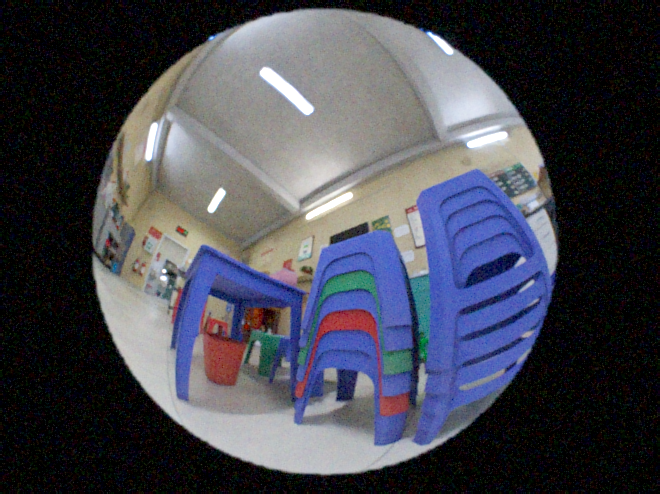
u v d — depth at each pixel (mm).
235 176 3393
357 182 3126
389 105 1940
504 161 1144
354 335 330
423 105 1706
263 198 4025
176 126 1898
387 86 1639
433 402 132
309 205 3787
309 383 300
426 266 1650
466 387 233
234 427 131
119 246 1416
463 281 237
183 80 905
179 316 578
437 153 2169
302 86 1784
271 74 1515
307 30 781
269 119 2295
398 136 2421
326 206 3478
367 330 315
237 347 464
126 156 891
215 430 84
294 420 234
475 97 1082
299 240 3570
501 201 209
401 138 2443
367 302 353
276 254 3945
